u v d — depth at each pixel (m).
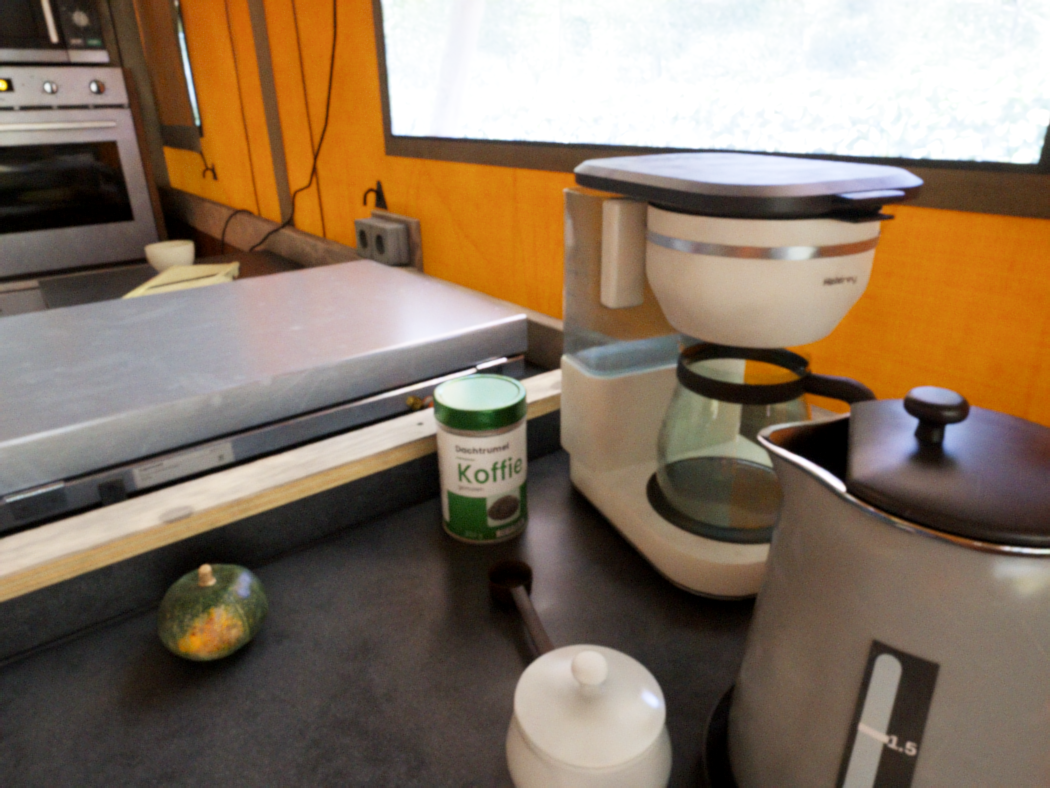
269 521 0.583
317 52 1.539
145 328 0.866
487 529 0.602
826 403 0.747
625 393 0.617
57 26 2.054
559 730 0.341
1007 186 0.568
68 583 0.500
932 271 0.631
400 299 0.966
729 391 0.509
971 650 0.253
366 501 0.636
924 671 0.261
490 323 0.854
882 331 0.681
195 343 0.806
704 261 0.458
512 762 0.360
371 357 0.764
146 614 0.533
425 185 1.311
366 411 0.781
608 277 0.554
